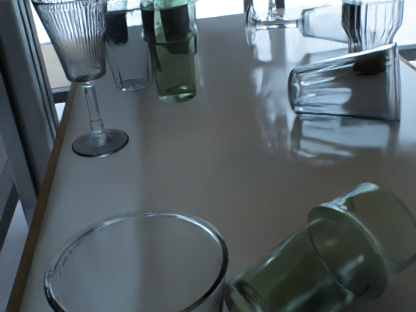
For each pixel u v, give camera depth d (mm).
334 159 580
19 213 1109
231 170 580
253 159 596
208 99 751
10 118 728
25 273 470
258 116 689
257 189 544
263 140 632
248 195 536
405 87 724
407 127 627
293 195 529
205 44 963
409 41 1776
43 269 468
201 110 721
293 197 526
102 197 558
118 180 584
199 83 805
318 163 576
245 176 567
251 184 553
